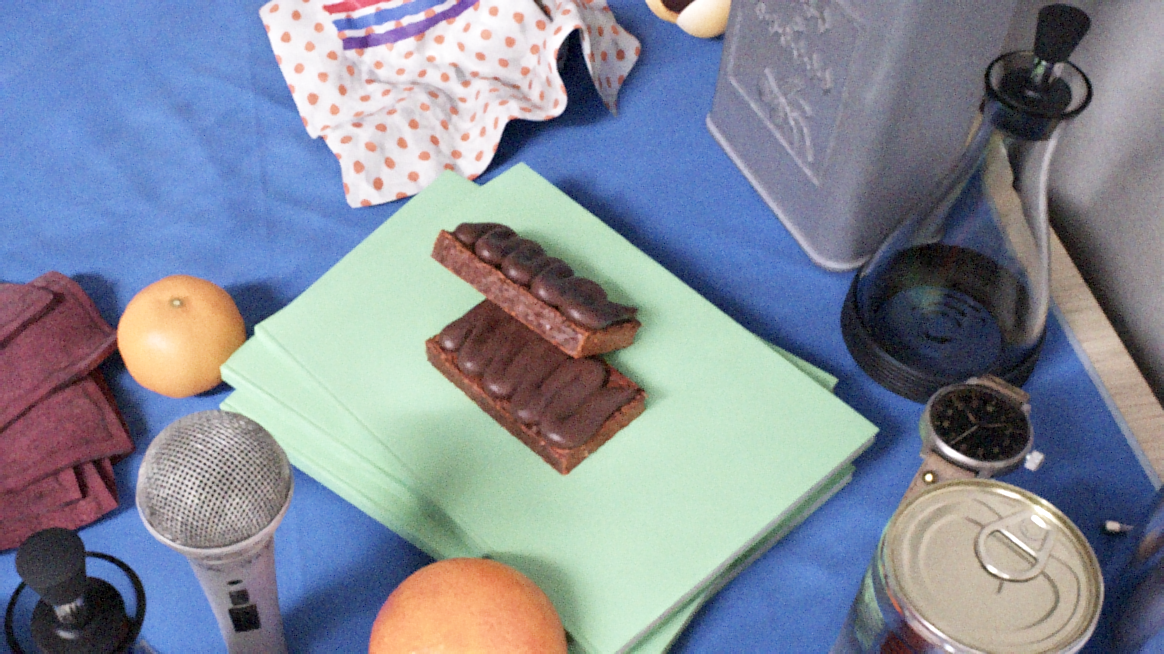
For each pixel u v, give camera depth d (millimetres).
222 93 822
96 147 793
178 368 641
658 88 817
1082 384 670
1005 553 491
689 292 665
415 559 615
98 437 637
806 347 688
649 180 767
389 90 803
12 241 747
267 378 647
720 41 844
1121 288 773
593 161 778
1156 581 504
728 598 600
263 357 655
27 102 820
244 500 462
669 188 763
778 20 683
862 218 690
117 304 716
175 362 640
